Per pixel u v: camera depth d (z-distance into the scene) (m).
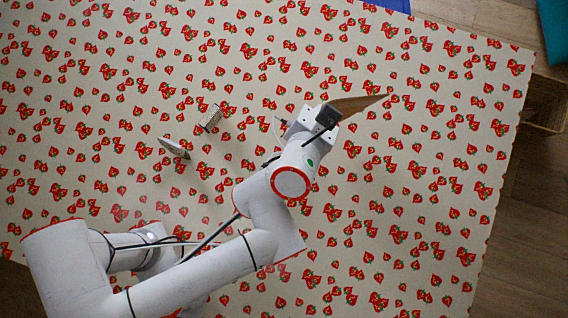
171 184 1.485
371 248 1.432
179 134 1.512
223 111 1.521
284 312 1.407
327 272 1.424
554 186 2.144
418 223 1.441
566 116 1.936
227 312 1.412
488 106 1.498
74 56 1.570
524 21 2.286
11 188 1.498
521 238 2.109
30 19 1.598
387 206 1.453
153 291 0.845
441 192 1.455
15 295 2.132
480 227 1.433
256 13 1.577
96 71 1.558
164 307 0.847
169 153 1.503
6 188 1.499
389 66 1.531
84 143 1.517
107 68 1.559
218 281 0.874
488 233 1.429
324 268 1.426
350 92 1.520
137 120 1.525
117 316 0.823
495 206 1.443
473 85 1.511
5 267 2.155
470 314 2.059
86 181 1.495
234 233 1.452
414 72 1.525
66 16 1.596
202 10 1.585
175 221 1.464
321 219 1.452
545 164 2.163
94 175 1.497
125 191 1.485
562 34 2.163
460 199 1.450
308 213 1.456
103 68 1.559
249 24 1.571
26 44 1.583
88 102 1.540
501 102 1.499
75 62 1.566
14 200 1.491
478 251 1.421
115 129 1.522
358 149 1.486
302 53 1.548
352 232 1.442
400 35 1.548
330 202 1.460
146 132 1.517
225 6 1.585
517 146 2.181
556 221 2.117
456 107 1.500
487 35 2.280
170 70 1.551
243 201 0.934
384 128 1.496
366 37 1.551
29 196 1.492
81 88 1.550
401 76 1.524
